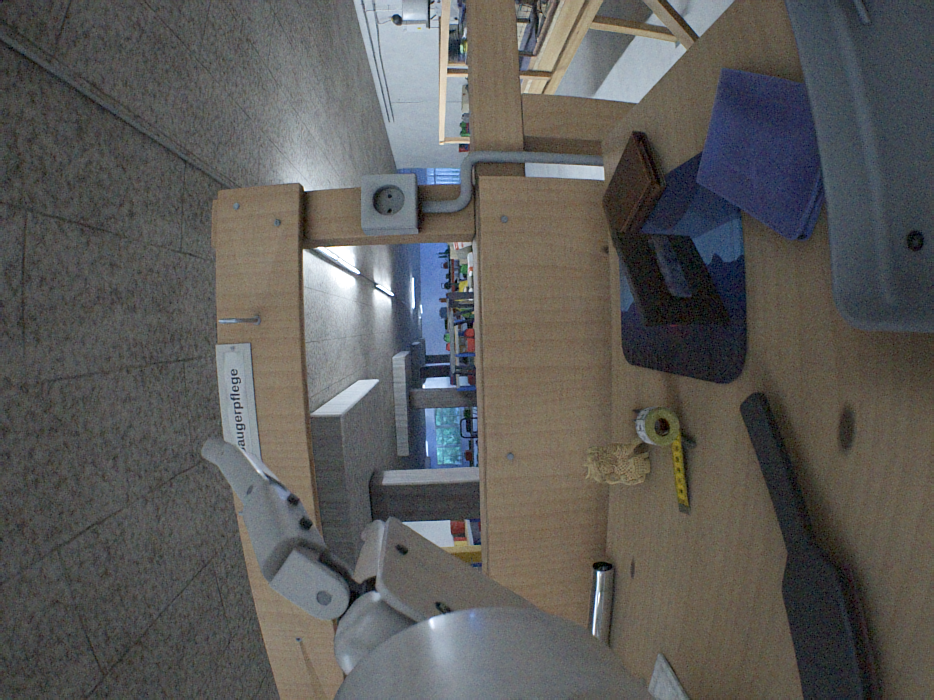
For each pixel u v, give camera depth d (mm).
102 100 1186
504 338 565
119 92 1296
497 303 562
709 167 280
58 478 1059
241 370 530
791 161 203
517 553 584
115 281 1425
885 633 142
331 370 5153
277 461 543
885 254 156
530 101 569
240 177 2582
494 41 558
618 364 518
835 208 161
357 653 90
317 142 4420
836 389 198
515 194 556
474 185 575
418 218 565
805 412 222
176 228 1869
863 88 150
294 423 542
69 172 1105
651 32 3342
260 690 2228
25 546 858
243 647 2159
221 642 1927
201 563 1908
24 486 904
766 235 250
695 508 343
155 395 1697
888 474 159
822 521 201
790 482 213
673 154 356
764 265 255
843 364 193
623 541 497
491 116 565
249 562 546
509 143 569
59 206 1079
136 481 1495
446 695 54
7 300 883
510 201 556
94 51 1090
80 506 1144
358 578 124
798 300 226
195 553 1869
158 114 1598
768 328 255
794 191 205
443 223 568
